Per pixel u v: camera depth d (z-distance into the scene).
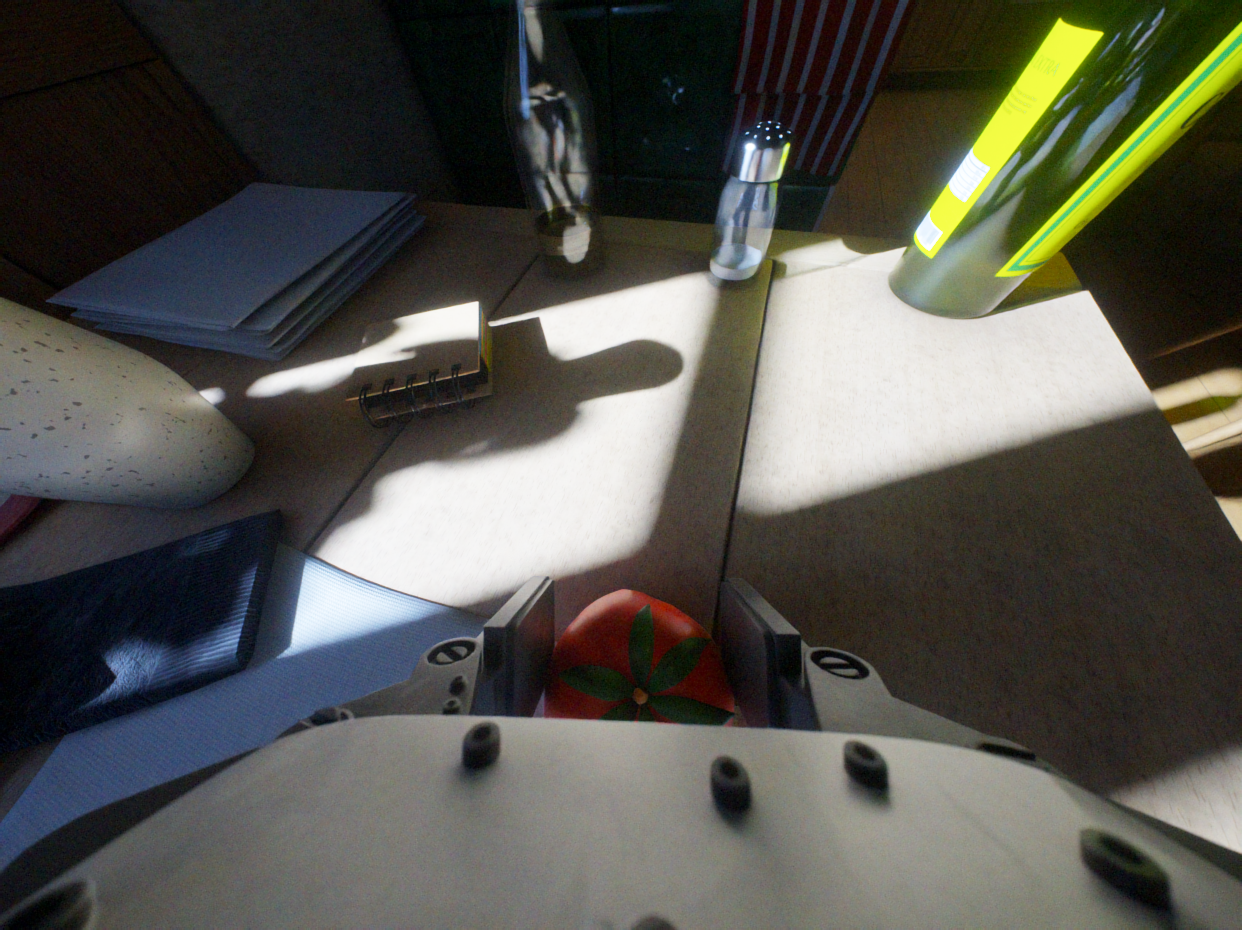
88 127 0.370
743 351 0.206
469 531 0.158
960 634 0.122
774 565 0.140
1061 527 0.139
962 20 2.266
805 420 0.176
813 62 0.462
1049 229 0.159
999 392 0.176
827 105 0.510
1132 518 0.138
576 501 0.162
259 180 0.504
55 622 0.143
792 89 0.490
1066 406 0.168
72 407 0.124
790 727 0.064
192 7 0.423
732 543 0.146
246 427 0.205
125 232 0.408
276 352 0.238
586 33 0.562
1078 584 0.127
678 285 0.247
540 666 0.094
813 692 0.054
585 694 0.086
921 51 2.415
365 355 0.198
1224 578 0.125
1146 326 1.164
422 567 0.151
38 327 0.122
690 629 0.097
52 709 0.124
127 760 0.121
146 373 0.144
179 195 0.440
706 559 0.143
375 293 0.273
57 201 0.364
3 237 0.342
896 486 0.153
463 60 0.651
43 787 0.119
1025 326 0.199
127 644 0.134
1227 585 0.124
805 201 0.653
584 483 0.167
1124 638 0.118
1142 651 0.116
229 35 0.456
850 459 0.162
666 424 0.182
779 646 0.069
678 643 0.092
